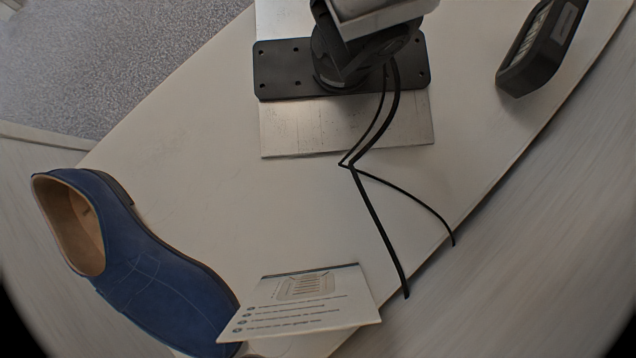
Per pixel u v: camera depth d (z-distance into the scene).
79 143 0.920
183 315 0.281
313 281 0.284
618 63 0.333
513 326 0.179
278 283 0.293
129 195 0.344
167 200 0.343
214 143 0.354
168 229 0.337
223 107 0.361
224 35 0.376
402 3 0.184
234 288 0.327
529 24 0.355
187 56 1.158
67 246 0.276
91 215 0.316
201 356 0.281
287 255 0.332
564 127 0.339
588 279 0.159
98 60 1.160
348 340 0.344
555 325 0.153
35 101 1.134
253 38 0.375
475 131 0.354
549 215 0.240
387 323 0.310
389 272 0.329
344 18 0.195
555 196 0.253
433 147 0.351
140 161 0.351
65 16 1.198
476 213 0.358
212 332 0.284
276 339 0.317
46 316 0.431
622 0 0.385
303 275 0.309
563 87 0.363
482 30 0.375
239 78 0.367
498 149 0.350
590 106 0.321
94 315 0.529
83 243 0.300
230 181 0.346
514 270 0.223
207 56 0.372
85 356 0.440
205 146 0.353
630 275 0.133
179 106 0.361
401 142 0.344
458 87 0.363
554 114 0.392
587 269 0.165
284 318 0.207
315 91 0.344
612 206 0.186
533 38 0.299
